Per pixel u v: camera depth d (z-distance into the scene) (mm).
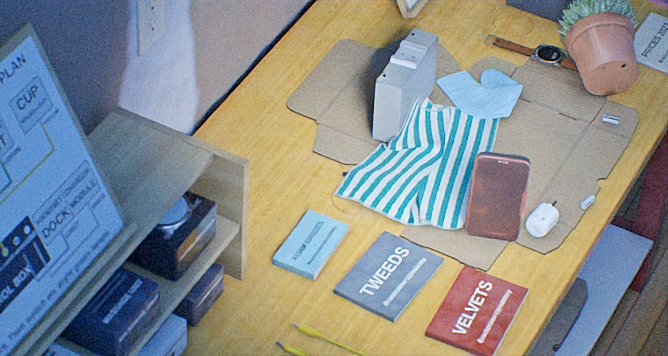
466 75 3073
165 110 2866
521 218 2767
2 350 2253
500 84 3057
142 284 2456
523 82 3080
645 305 3824
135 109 2766
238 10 2980
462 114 3010
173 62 2827
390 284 2714
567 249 2801
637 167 2946
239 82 3097
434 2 3231
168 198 2500
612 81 3033
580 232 2830
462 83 3058
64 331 2444
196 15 2840
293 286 2715
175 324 2565
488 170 2710
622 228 3784
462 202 2858
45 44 2439
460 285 2718
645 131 3010
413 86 2925
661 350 3734
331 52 3110
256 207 2832
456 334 2646
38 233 2304
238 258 2687
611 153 2962
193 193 2575
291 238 2767
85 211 2374
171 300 2522
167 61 2806
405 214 2820
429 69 2988
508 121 3005
